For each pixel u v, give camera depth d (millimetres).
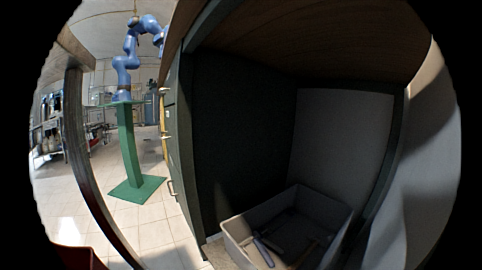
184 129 313
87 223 392
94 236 348
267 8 149
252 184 585
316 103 616
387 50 140
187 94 295
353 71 332
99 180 863
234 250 341
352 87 414
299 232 514
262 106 509
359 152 470
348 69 332
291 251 418
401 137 304
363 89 378
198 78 335
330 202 509
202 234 427
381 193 381
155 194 910
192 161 347
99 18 769
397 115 281
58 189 425
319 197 556
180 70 266
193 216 386
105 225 163
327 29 171
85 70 110
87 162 145
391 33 88
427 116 119
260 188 630
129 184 935
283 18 171
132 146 859
